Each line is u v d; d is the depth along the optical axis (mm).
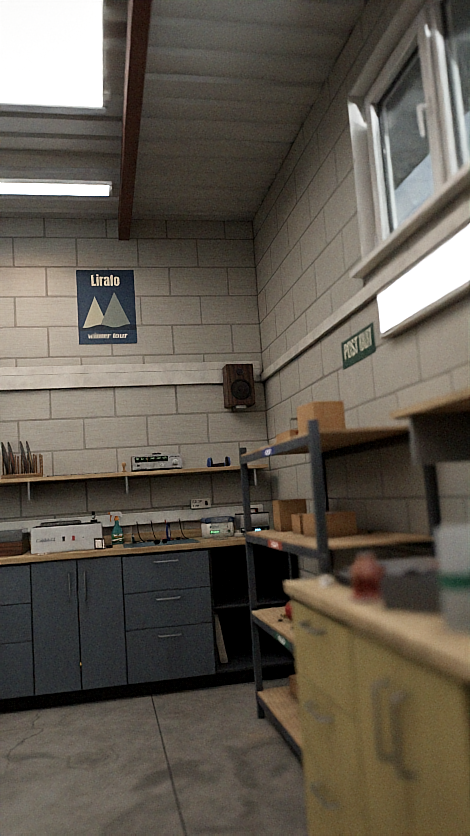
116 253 4945
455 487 2362
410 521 2723
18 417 4668
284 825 2359
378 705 1367
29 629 3913
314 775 1933
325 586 1943
